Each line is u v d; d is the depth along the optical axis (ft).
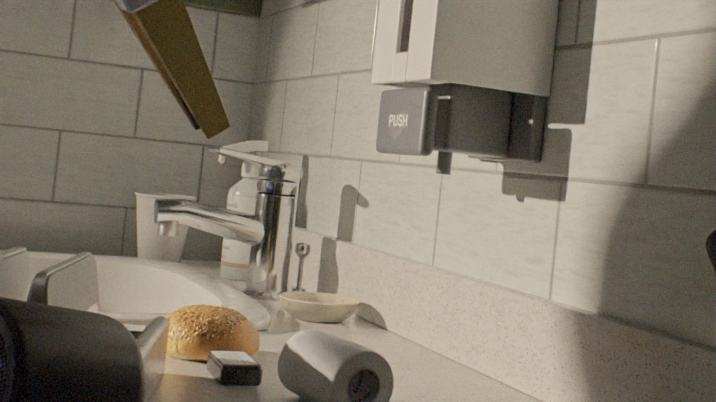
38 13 4.601
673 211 2.117
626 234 2.250
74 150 4.680
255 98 4.987
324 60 4.147
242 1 5.003
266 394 2.181
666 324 2.099
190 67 1.719
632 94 2.284
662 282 2.124
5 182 4.553
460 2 2.465
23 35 4.575
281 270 3.621
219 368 2.232
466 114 2.604
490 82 2.506
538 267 2.555
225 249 4.073
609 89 2.364
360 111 3.736
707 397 1.895
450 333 2.822
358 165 3.698
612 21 2.382
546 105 2.601
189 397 2.086
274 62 4.766
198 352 2.415
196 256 4.938
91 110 4.710
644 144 2.227
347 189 3.770
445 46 2.449
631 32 2.312
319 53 4.211
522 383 2.467
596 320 2.227
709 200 2.023
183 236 4.374
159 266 3.988
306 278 3.910
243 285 3.929
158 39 1.668
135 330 2.522
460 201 2.964
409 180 3.293
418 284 3.034
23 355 1.336
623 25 2.342
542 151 2.595
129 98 4.785
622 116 2.309
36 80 4.603
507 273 2.686
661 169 2.166
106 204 4.748
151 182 4.837
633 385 2.091
